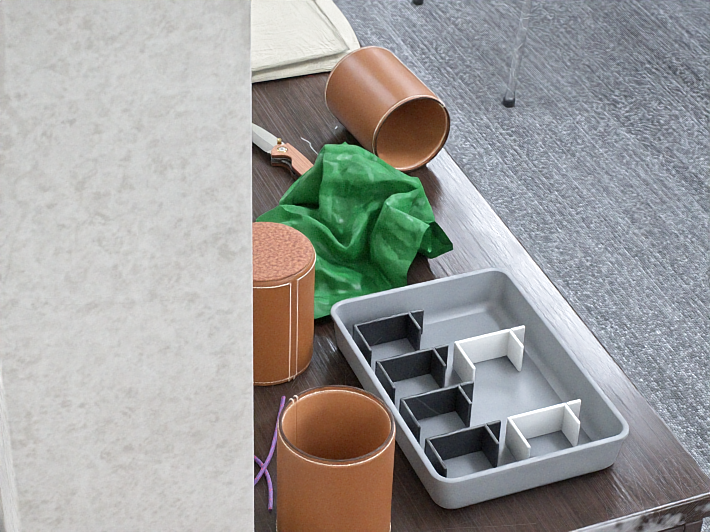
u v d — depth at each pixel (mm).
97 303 949
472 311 1601
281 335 1485
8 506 1048
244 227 957
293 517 1328
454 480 1371
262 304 1460
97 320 955
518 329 1539
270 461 1440
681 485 1432
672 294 2979
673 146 3352
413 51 3612
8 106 860
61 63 857
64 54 855
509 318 1591
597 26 3722
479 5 3780
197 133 911
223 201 942
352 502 1305
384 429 1339
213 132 914
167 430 1020
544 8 3778
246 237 962
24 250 911
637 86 3528
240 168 934
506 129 3382
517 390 1516
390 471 1323
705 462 2646
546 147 3335
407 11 3748
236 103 910
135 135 897
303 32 1975
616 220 3149
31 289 927
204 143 916
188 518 1068
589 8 3785
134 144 900
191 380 1006
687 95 3506
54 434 990
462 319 1593
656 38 3688
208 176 929
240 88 905
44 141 879
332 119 1865
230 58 893
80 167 895
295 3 2036
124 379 986
